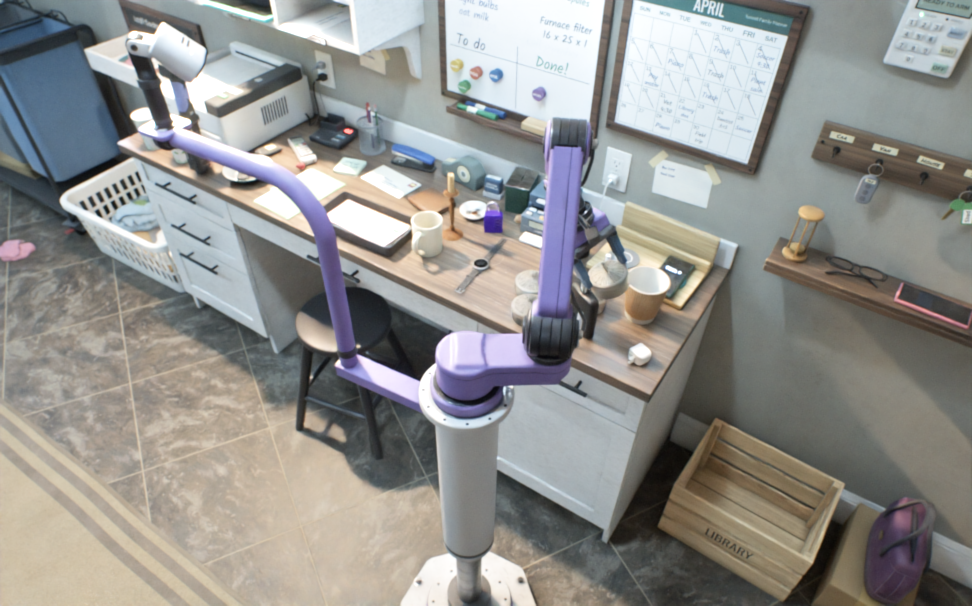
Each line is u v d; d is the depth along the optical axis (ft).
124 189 10.172
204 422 7.540
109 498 6.807
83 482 6.928
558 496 6.456
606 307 5.392
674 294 5.435
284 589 6.196
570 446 5.892
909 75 4.229
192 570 6.288
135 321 8.661
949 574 6.394
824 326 5.633
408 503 6.877
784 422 6.498
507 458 6.618
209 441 7.358
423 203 6.268
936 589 6.330
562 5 5.212
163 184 7.269
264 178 3.241
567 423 5.715
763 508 6.888
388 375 3.951
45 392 7.786
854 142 4.591
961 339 4.586
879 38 4.202
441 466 4.161
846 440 6.205
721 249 5.694
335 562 6.400
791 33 4.414
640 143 5.590
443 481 4.259
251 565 6.354
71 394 7.775
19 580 6.172
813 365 5.924
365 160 6.898
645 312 5.140
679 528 6.529
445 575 5.962
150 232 9.418
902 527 5.609
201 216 7.157
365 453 7.301
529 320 3.407
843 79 4.453
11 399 7.699
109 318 8.689
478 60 5.955
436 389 3.681
